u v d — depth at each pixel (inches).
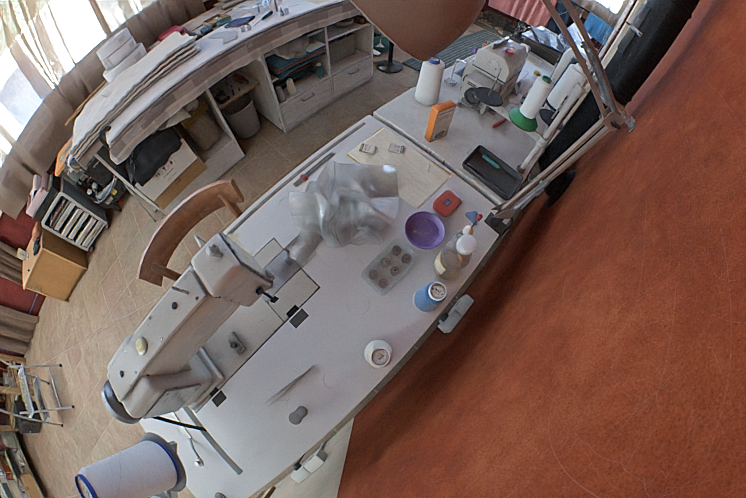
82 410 30.98
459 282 23.57
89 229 46.55
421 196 26.75
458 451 11.46
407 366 43.90
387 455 17.94
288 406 18.70
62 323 40.10
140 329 11.81
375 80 79.15
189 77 30.36
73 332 40.23
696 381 2.72
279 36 37.73
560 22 6.91
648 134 13.60
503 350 17.77
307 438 17.69
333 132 68.85
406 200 26.48
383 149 28.91
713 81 4.57
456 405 16.88
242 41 33.32
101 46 27.18
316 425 18.24
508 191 27.59
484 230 25.69
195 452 14.89
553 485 4.85
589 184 23.65
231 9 42.61
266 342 20.71
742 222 2.74
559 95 23.60
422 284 23.38
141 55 34.60
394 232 25.16
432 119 26.53
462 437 12.48
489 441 10.17
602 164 22.58
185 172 48.94
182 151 43.97
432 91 30.21
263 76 50.69
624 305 8.52
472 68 30.35
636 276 8.73
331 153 28.42
